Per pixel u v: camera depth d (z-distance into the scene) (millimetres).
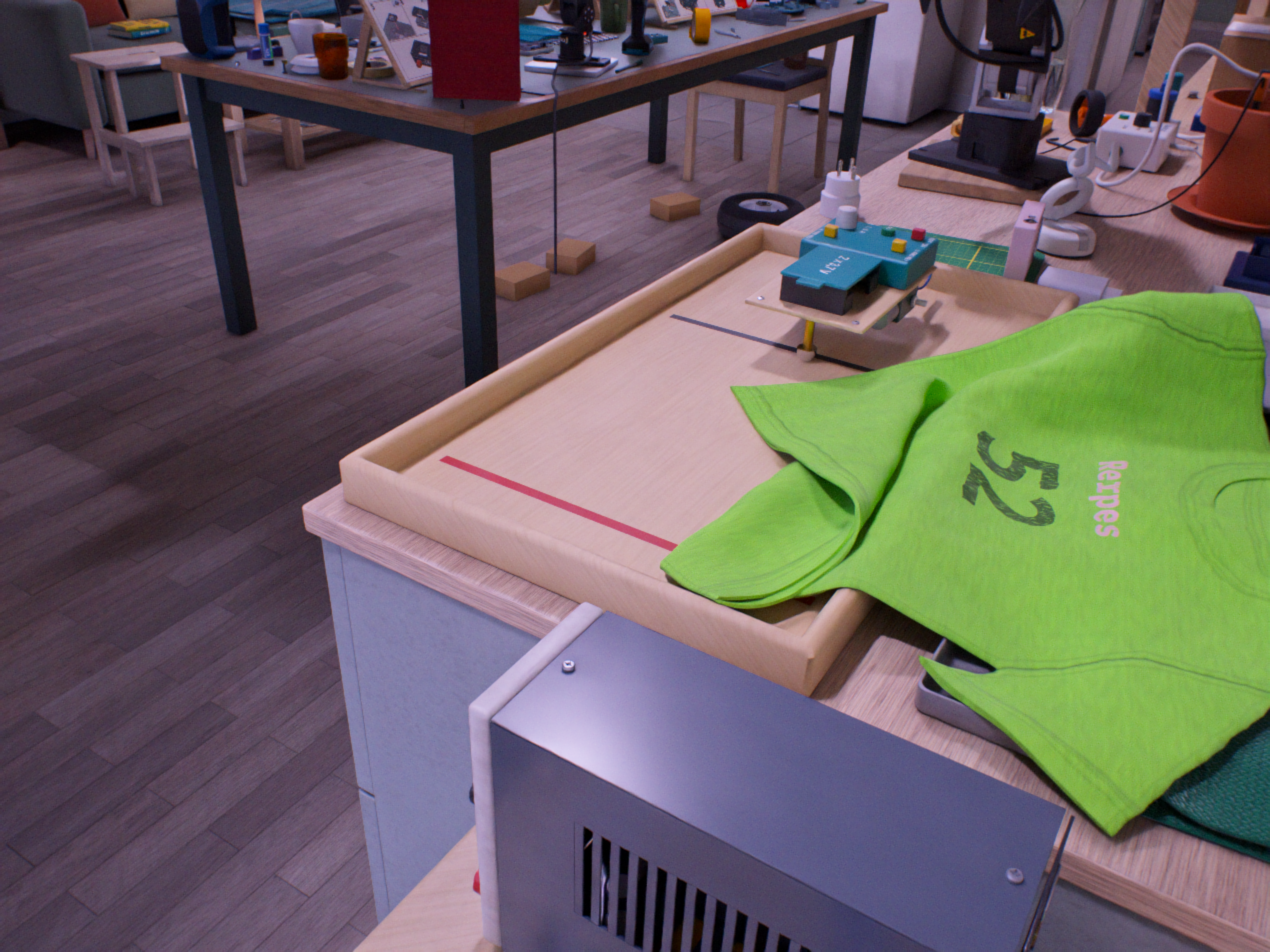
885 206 1239
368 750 757
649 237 3826
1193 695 515
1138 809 461
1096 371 712
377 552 639
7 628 1900
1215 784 482
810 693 530
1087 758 478
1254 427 711
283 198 4055
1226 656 548
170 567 2069
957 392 792
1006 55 1223
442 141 2312
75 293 3201
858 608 564
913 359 859
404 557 627
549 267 3503
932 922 340
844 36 3797
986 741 510
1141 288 1041
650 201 4028
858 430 704
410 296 3277
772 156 4182
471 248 2376
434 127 2307
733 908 378
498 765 419
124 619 1932
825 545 604
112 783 1609
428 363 2881
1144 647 544
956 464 666
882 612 592
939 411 738
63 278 3298
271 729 1715
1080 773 473
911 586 565
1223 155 1183
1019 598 588
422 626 653
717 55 2959
